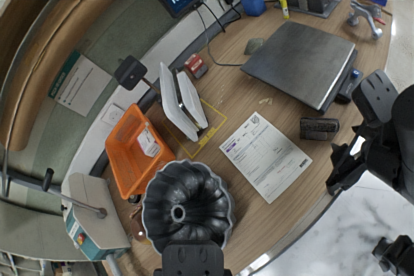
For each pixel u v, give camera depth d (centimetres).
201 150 50.0
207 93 57.7
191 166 41.7
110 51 50.5
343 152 16.4
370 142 13.3
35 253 32.8
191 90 48.8
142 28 53.0
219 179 33.3
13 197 39.2
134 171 59.6
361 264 20.2
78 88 48.9
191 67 57.2
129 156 64.7
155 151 56.9
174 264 9.5
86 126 59.9
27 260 31.1
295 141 38.3
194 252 10.1
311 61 38.7
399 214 19.3
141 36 54.9
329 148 33.5
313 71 37.4
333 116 35.4
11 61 21.9
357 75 31.3
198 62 57.7
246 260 32.2
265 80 43.6
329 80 34.5
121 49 53.0
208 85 59.0
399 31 81.5
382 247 17.1
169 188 46.8
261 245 32.4
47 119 45.1
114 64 54.6
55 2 24.9
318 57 38.0
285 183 35.6
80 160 60.7
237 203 39.2
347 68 33.8
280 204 34.4
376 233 21.7
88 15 25.9
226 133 48.2
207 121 52.6
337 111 35.2
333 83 33.7
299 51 41.6
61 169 59.2
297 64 40.4
